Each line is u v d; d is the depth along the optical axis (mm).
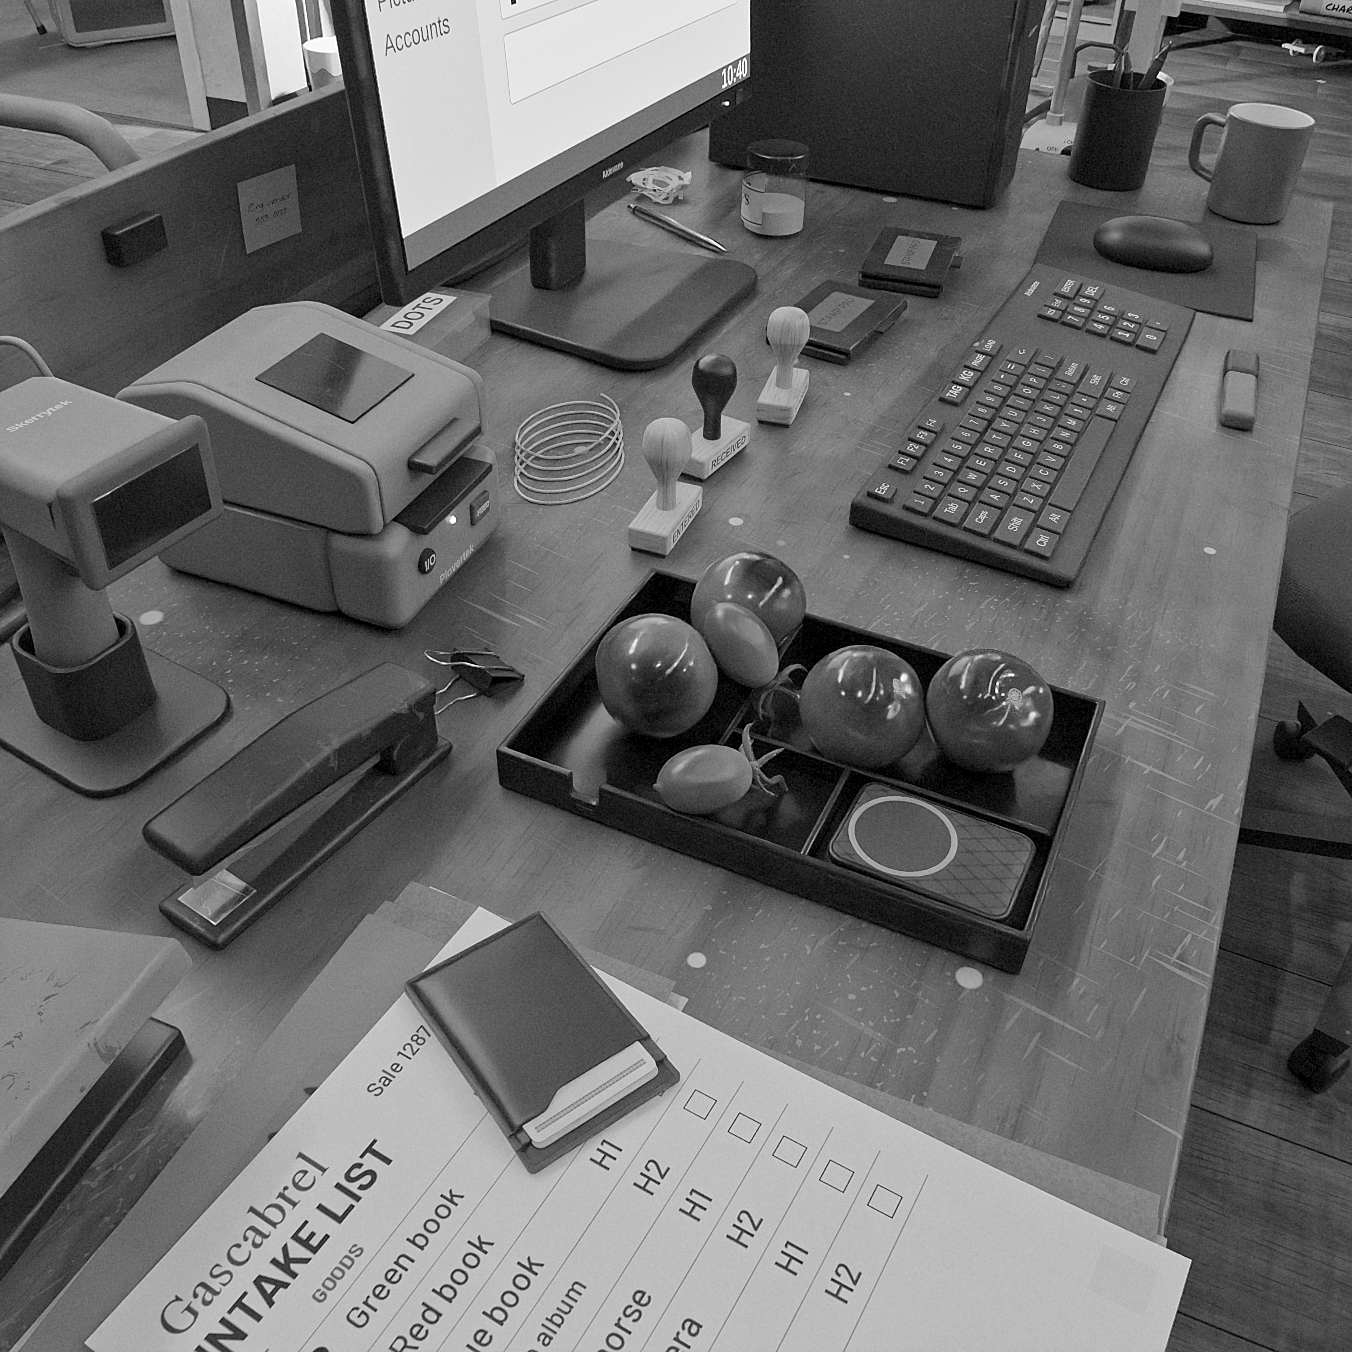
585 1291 406
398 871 555
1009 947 510
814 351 950
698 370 785
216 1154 439
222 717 626
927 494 766
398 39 701
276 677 655
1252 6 4559
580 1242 418
